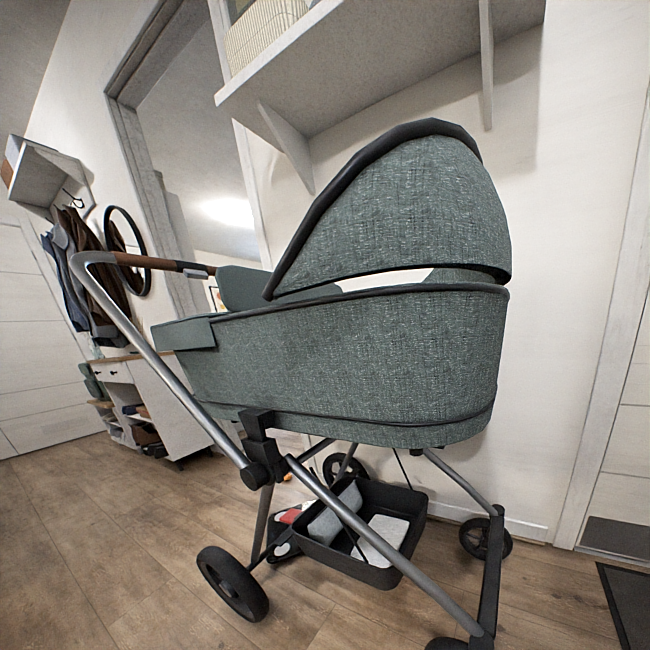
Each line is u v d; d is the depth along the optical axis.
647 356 0.556
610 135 0.443
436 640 0.484
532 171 0.515
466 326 0.270
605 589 0.680
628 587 0.673
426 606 0.689
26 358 1.885
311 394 0.360
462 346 0.280
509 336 0.671
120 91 0.936
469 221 0.234
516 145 0.508
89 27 0.847
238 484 1.345
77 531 1.021
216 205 2.493
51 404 2.038
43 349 1.966
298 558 0.870
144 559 0.873
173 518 1.092
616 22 0.382
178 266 0.599
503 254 0.286
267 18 0.441
